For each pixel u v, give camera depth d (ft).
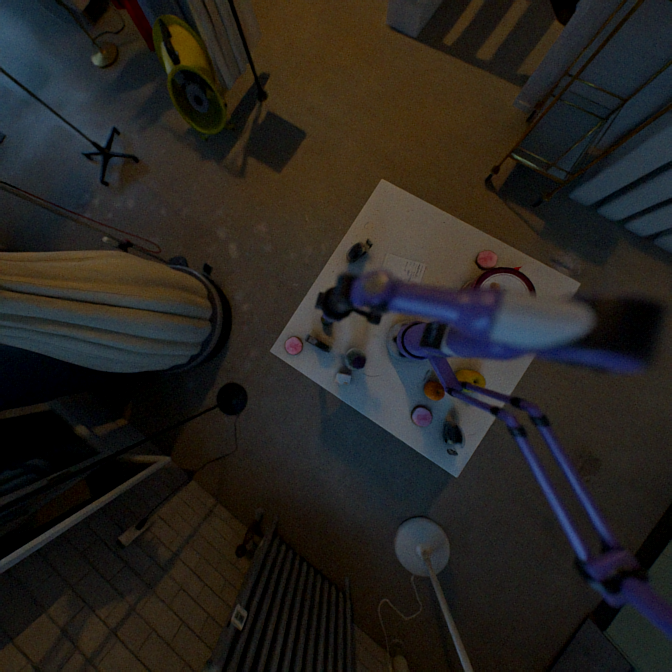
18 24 5.784
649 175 3.487
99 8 5.579
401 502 4.111
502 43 4.562
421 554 3.810
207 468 4.489
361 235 2.054
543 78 3.915
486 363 1.875
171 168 5.061
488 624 3.843
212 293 4.170
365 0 4.917
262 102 4.969
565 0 4.482
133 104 5.280
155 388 4.714
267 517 4.312
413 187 4.516
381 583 4.044
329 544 4.173
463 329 0.601
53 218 5.256
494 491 3.983
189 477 4.078
